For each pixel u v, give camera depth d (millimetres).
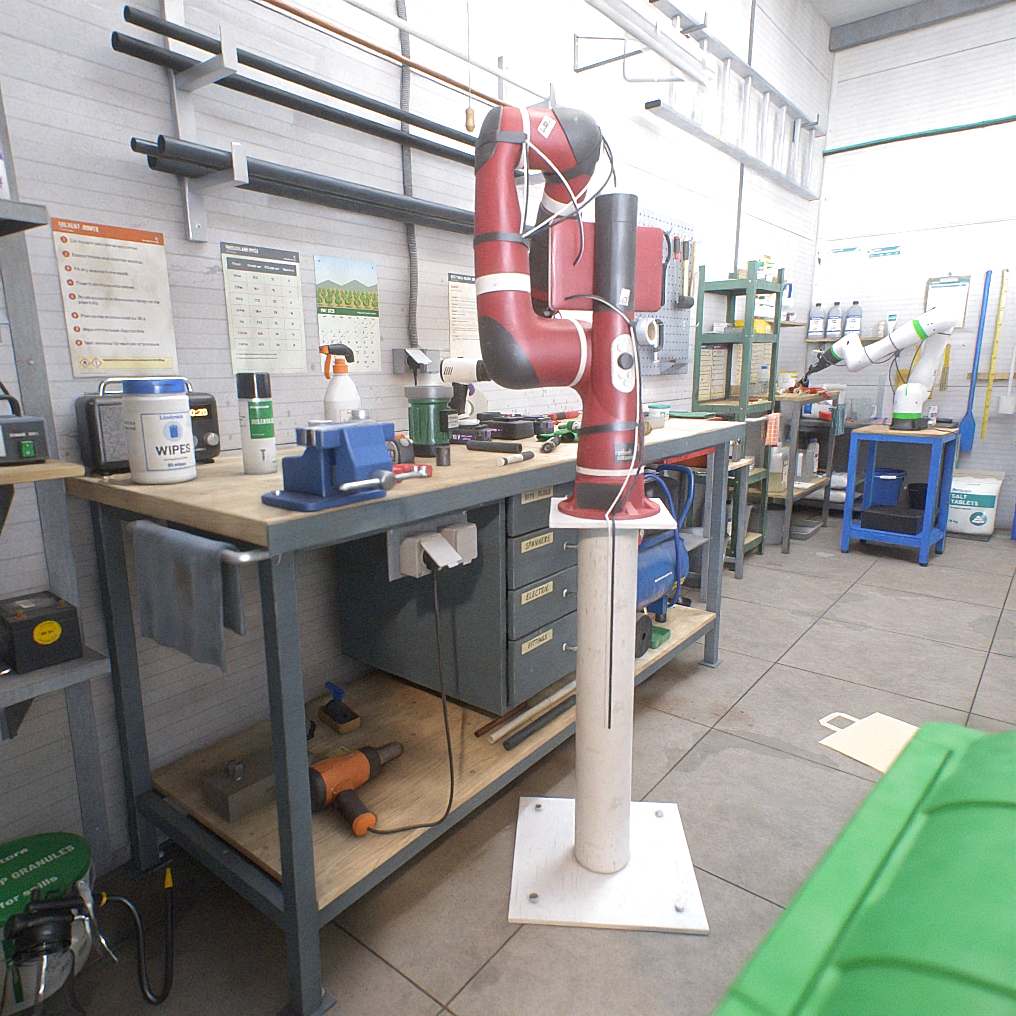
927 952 396
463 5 2127
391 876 1571
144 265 1500
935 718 2243
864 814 562
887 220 4772
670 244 3215
